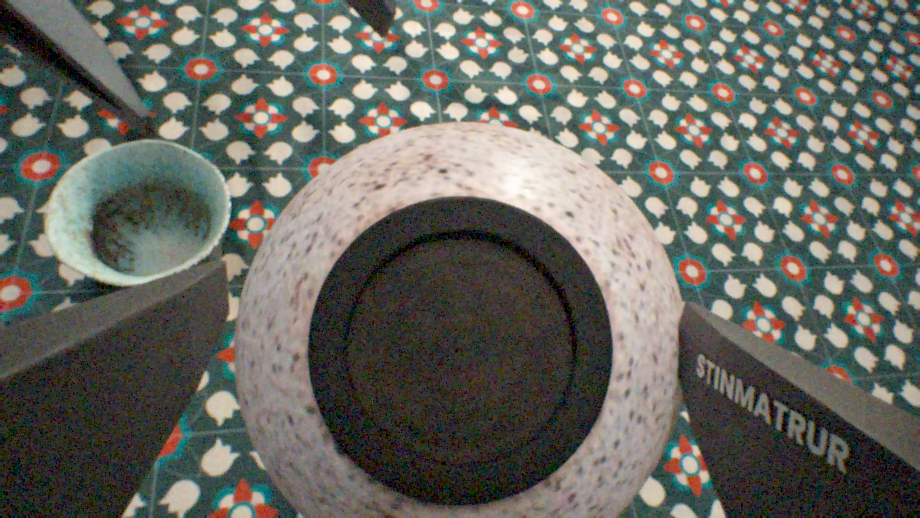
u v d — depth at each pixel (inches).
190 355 3.48
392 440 3.18
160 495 10.30
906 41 21.10
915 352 14.84
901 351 14.77
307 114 14.63
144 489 10.29
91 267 9.73
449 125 4.48
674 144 16.56
